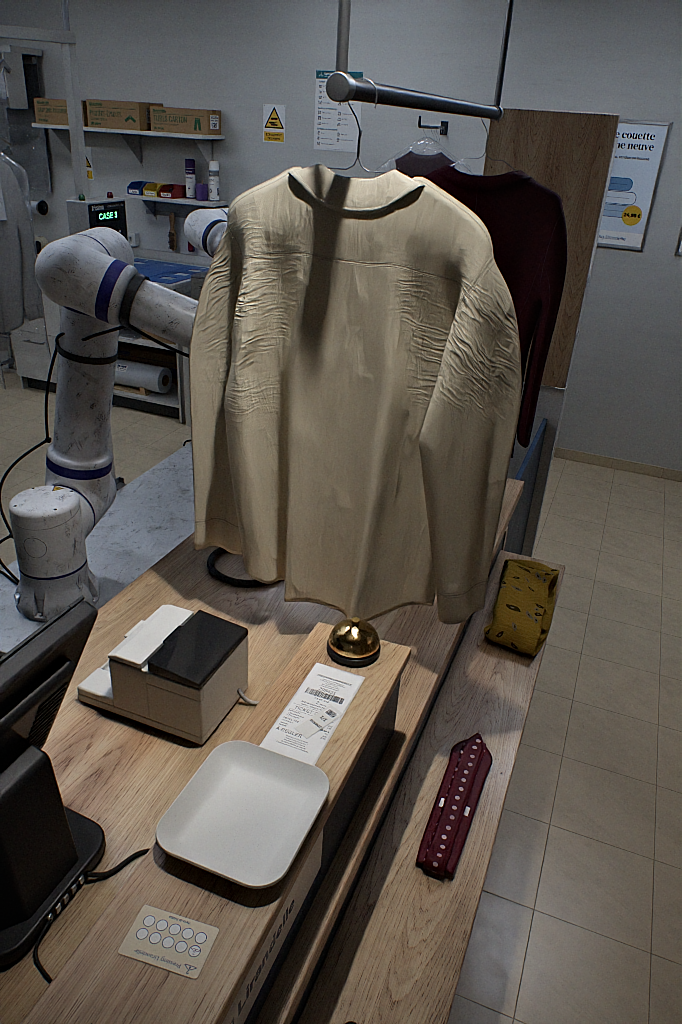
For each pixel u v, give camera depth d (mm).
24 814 884
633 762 2476
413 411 1228
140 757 1188
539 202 1803
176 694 1182
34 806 899
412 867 1288
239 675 1291
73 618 934
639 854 2157
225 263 1234
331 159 4530
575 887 2051
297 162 4615
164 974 711
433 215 1067
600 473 4592
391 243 1096
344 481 1311
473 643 1860
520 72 3970
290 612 1560
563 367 2985
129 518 2255
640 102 3826
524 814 2262
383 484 1263
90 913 953
